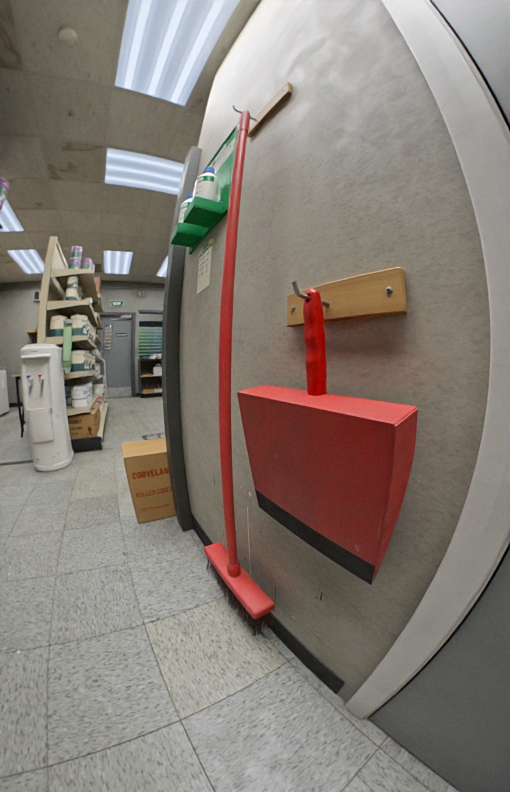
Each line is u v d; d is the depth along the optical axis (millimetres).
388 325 230
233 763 135
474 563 143
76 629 356
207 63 574
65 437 1430
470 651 126
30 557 537
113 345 4869
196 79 683
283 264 355
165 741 156
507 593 117
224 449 436
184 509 942
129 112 827
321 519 269
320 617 335
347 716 226
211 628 484
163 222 2624
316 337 260
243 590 439
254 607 391
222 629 485
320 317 259
